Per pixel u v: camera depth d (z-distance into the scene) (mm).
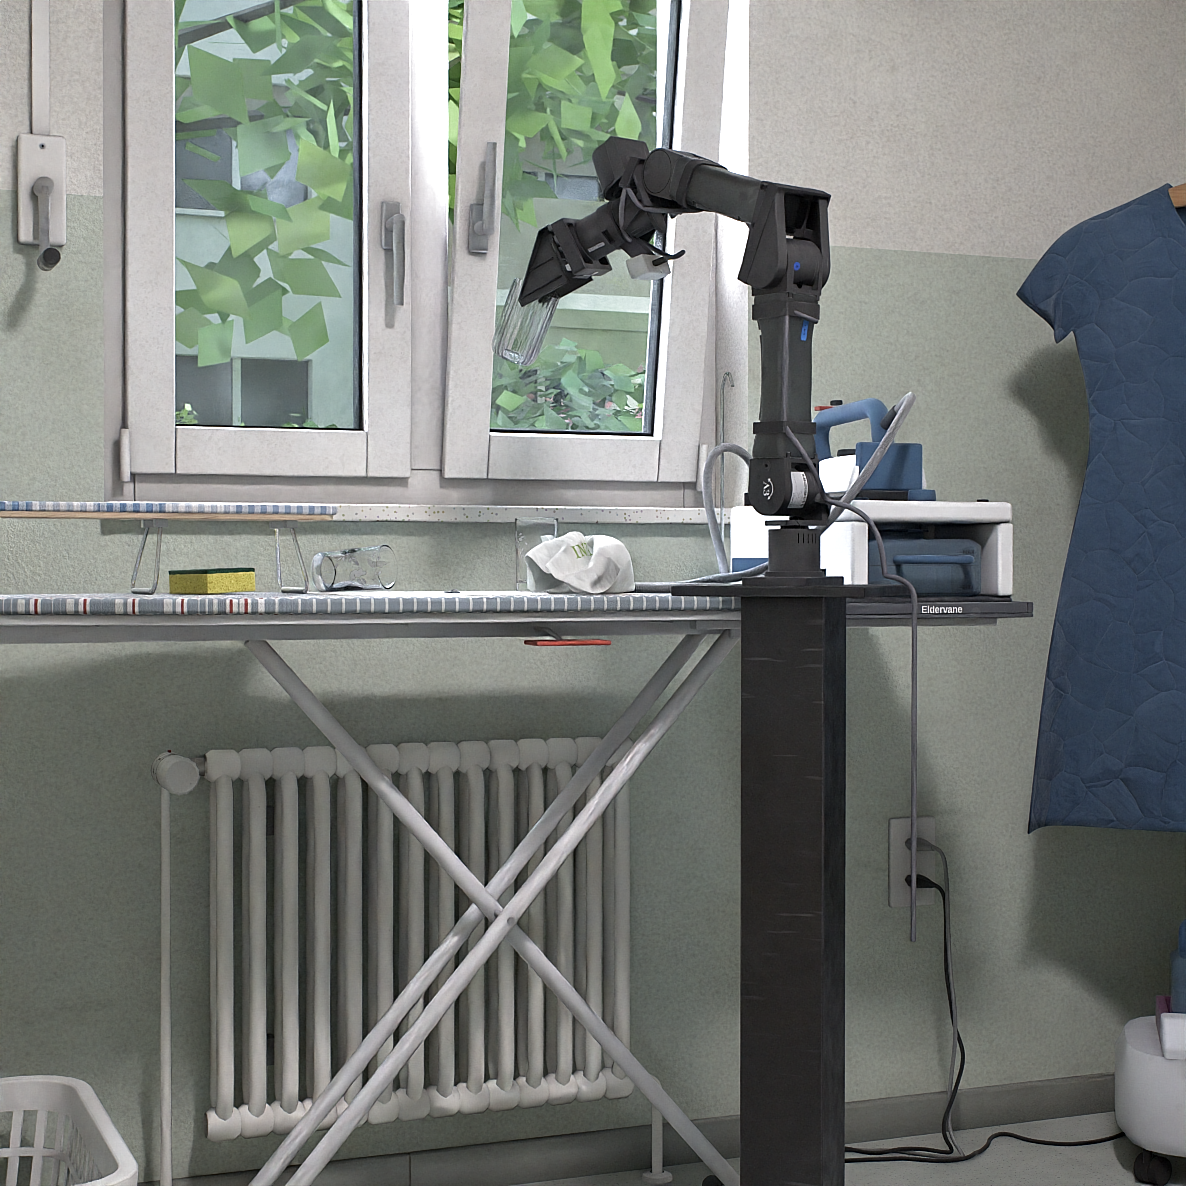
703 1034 3181
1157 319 3070
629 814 3024
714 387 3294
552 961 3028
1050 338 3407
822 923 2317
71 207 2798
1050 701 3118
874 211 3276
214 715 2883
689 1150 3162
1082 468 3435
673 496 3269
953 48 3328
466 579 3023
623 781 2659
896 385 3296
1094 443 3115
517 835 3015
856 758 3278
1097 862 3458
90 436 2812
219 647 2884
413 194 3098
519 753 2972
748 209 2390
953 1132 3335
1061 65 3408
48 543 2793
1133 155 3466
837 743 2370
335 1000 2956
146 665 2846
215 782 2805
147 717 2847
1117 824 3124
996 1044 3386
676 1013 3163
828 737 2332
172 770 2677
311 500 3044
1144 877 3495
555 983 2682
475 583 3028
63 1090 2684
